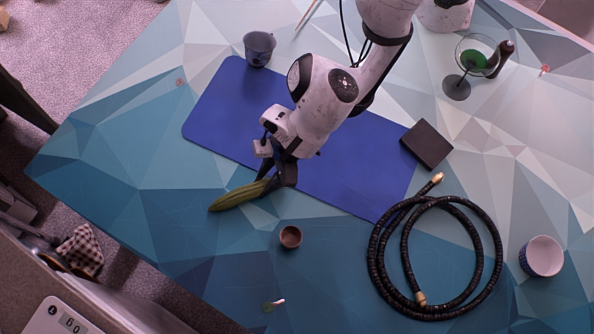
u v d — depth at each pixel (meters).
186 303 1.694
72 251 1.666
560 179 1.118
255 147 0.910
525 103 1.194
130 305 1.133
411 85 1.196
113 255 1.745
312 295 0.991
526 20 1.301
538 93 1.208
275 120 0.899
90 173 1.068
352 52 1.224
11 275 0.839
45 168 1.067
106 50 2.085
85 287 0.930
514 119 1.174
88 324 0.799
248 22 1.246
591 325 0.985
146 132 1.113
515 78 1.222
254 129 1.125
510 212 1.080
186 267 1.000
